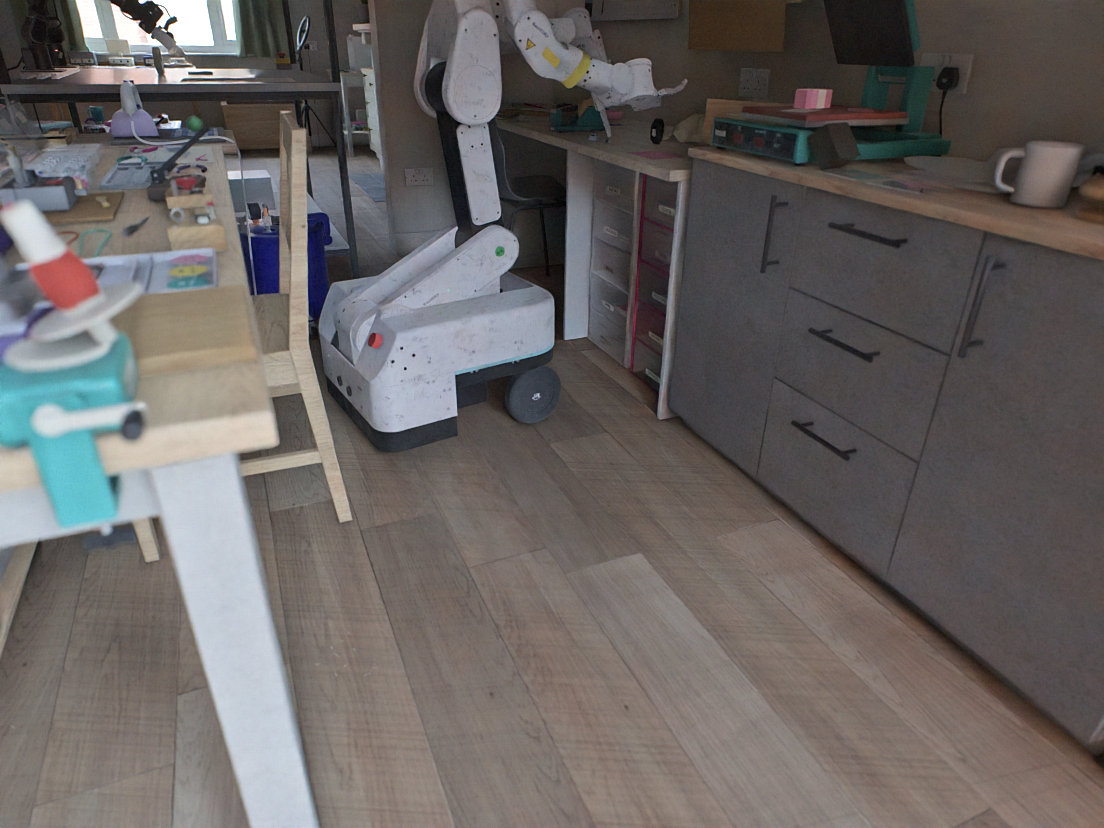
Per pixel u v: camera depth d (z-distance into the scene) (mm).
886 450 1406
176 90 2612
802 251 1523
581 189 2546
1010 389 1150
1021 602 1197
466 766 1147
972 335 1195
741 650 1376
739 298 1747
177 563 677
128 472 646
